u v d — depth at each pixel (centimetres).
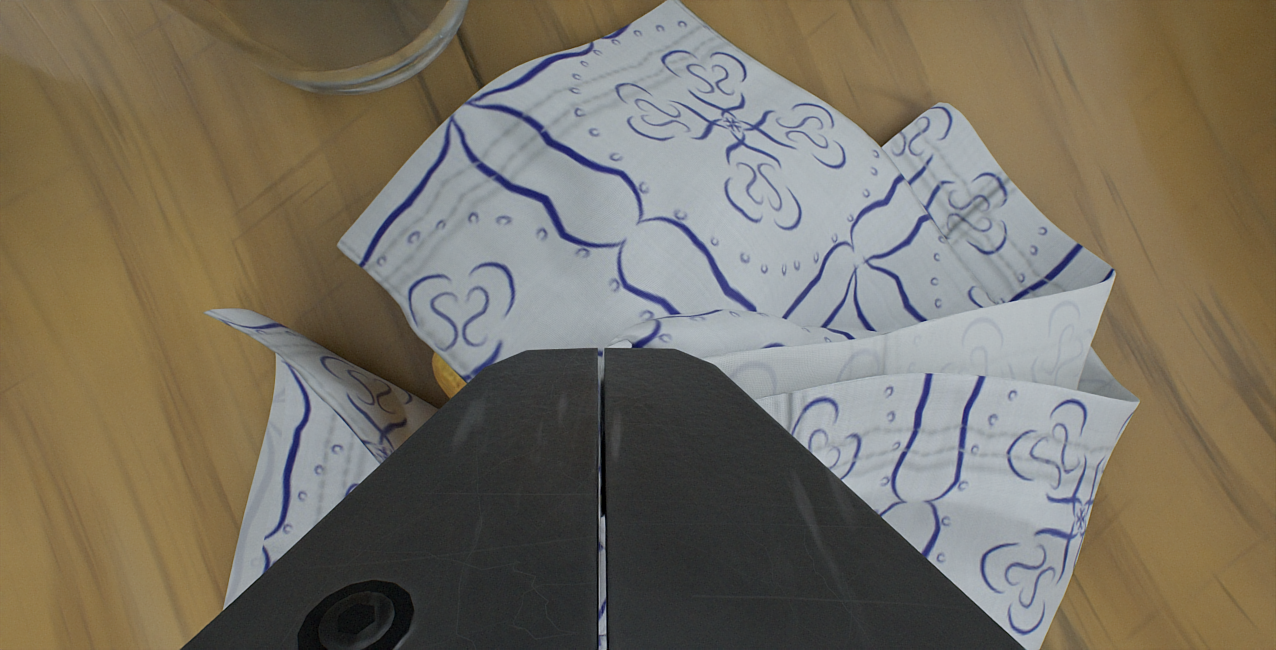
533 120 12.5
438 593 5.5
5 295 14.8
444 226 12.0
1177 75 17.5
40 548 14.4
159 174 15.2
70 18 15.3
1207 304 17.1
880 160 15.5
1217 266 17.2
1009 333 13.2
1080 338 14.2
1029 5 17.4
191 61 15.5
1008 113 17.1
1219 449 16.8
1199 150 17.4
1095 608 16.2
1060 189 17.0
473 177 12.1
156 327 14.9
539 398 8.2
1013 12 17.3
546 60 13.5
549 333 11.2
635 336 10.6
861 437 11.6
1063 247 16.3
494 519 6.3
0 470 14.5
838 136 15.2
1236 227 17.3
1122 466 16.6
